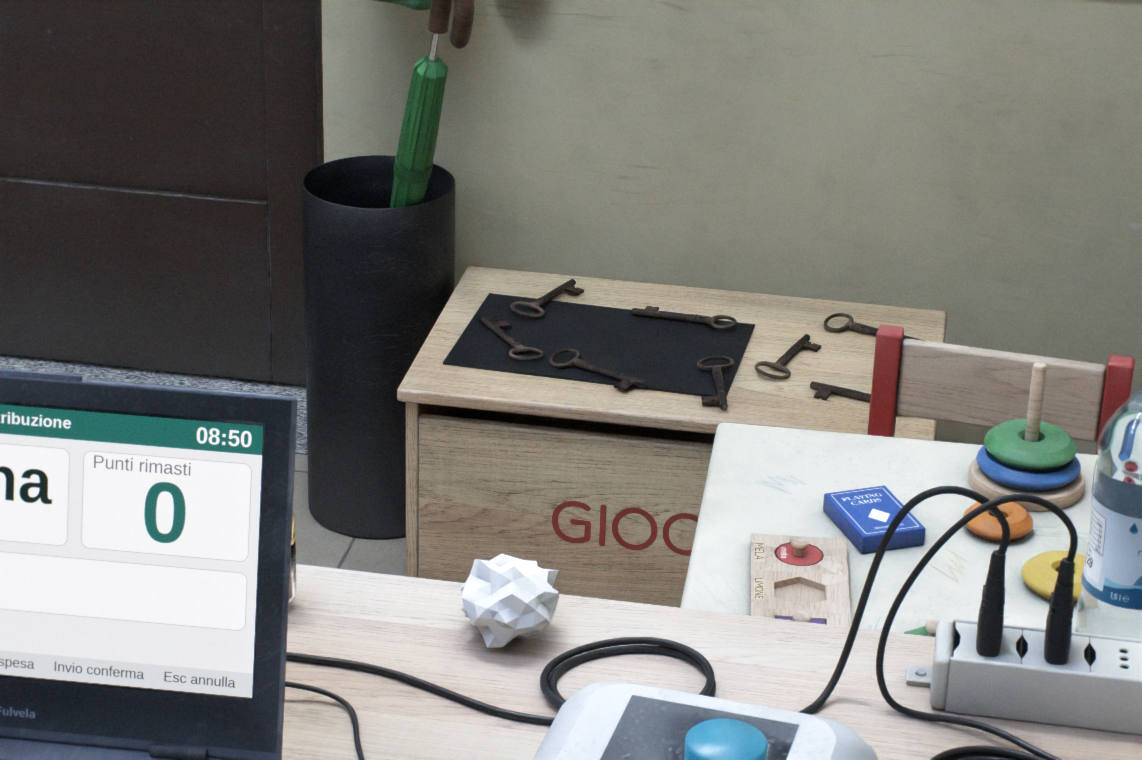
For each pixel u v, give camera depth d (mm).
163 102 3588
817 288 3297
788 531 2371
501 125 3279
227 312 3701
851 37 3144
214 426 1447
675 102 3223
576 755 1242
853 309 3168
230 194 3631
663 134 3244
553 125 3266
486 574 1620
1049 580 2258
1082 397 2657
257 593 1460
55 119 3630
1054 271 3228
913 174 3206
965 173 3193
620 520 2949
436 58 3002
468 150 3303
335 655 1615
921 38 3129
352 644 1628
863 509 2375
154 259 3685
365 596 1685
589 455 2919
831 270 3283
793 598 2247
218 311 3703
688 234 3297
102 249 3694
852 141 3202
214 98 3571
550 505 2957
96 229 3681
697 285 3326
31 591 1475
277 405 1441
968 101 3152
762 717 1279
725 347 3041
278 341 3707
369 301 3167
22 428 1460
